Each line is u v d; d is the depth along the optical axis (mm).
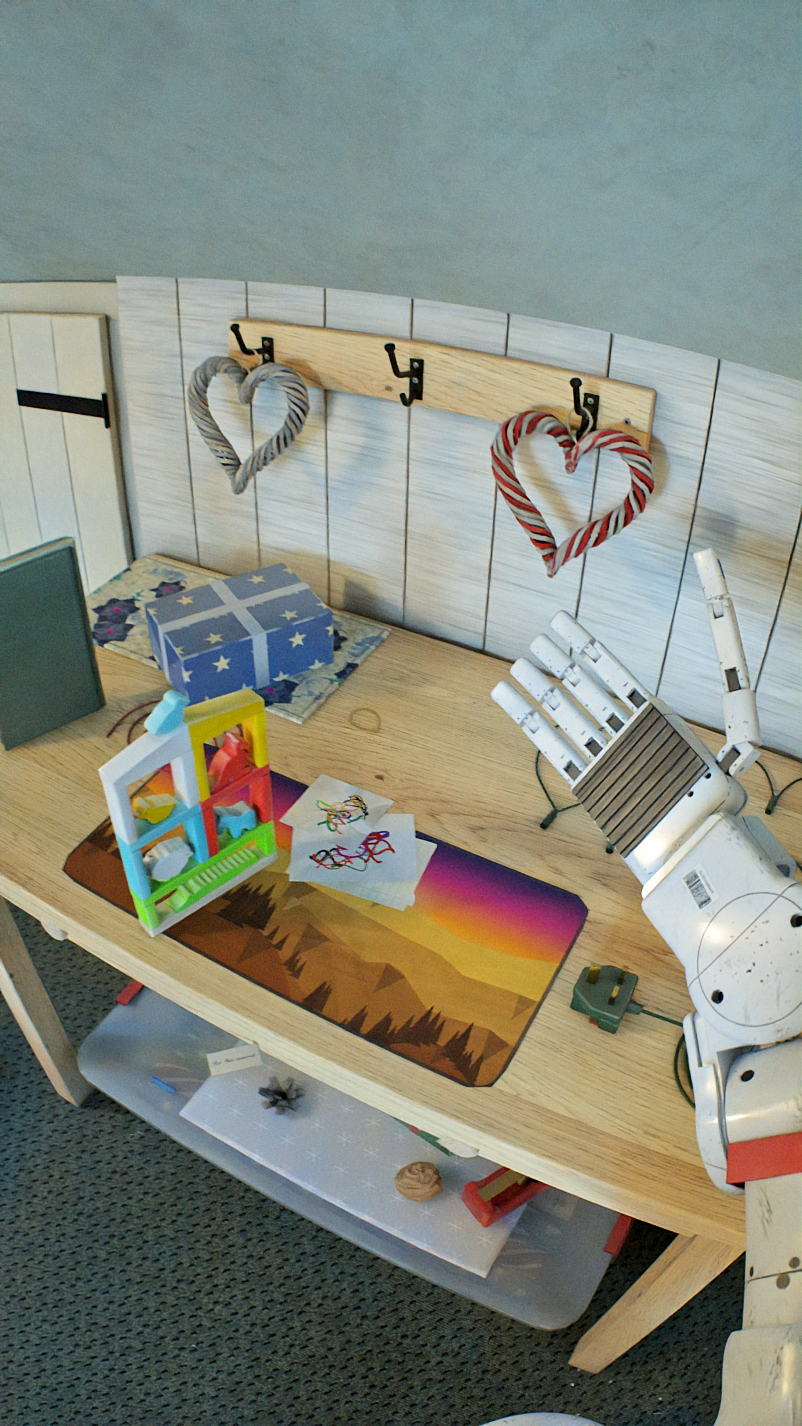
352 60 403
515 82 390
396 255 749
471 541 1018
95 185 686
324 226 711
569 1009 709
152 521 1249
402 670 1058
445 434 955
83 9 362
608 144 432
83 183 683
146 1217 1232
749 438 791
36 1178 1262
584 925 777
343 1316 1125
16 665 892
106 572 1345
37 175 669
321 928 770
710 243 522
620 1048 679
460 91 416
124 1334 1071
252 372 942
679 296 643
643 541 913
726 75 317
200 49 410
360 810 880
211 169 615
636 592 951
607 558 946
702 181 438
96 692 978
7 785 894
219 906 785
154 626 1006
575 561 967
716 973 415
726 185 431
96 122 537
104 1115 1369
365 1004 711
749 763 490
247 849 814
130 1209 1240
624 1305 857
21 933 1654
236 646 970
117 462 1214
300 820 867
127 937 754
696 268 574
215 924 769
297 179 609
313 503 1095
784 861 453
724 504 844
